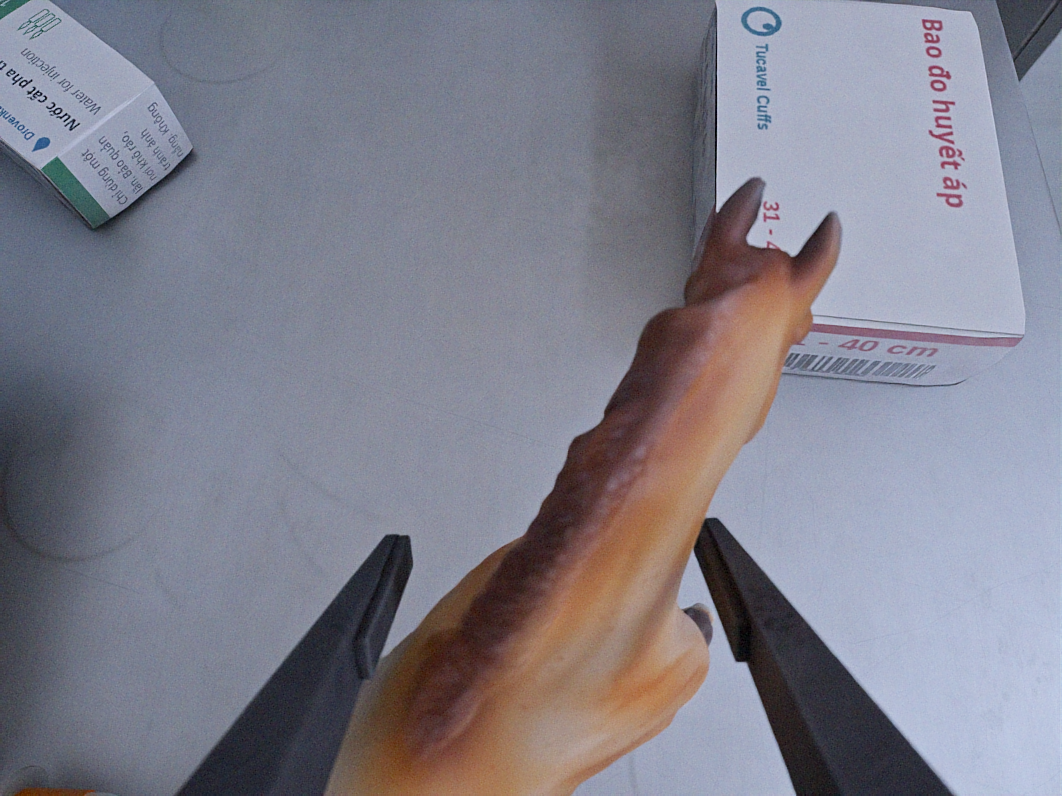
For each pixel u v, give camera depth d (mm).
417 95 387
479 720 107
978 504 311
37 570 296
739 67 332
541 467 314
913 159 314
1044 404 328
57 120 318
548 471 314
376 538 303
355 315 339
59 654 285
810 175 311
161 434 318
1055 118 506
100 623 289
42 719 277
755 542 304
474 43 400
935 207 306
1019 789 272
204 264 348
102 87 325
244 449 316
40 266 347
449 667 106
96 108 321
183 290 343
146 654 285
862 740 75
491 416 322
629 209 362
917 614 294
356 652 103
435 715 107
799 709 80
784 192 308
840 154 315
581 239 356
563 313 341
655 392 97
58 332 334
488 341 336
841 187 309
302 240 354
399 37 401
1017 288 292
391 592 117
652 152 375
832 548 304
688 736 277
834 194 308
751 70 331
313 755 85
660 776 272
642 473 98
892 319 286
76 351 331
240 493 309
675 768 273
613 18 408
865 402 327
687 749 276
